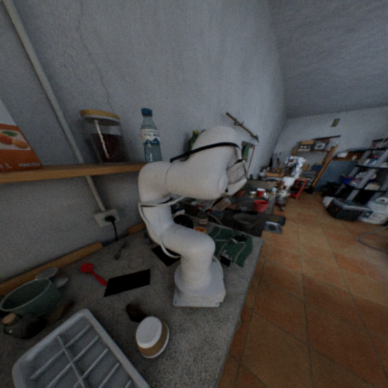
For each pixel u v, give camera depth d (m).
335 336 0.805
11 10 0.252
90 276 0.423
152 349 0.224
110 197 0.547
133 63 0.451
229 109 1.088
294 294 1.049
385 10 1.022
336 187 3.494
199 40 0.628
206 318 0.316
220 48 0.760
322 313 0.923
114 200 0.565
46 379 0.227
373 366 0.690
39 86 0.316
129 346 0.268
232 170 0.256
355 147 3.437
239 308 0.337
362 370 0.677
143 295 0.367
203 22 0.612
